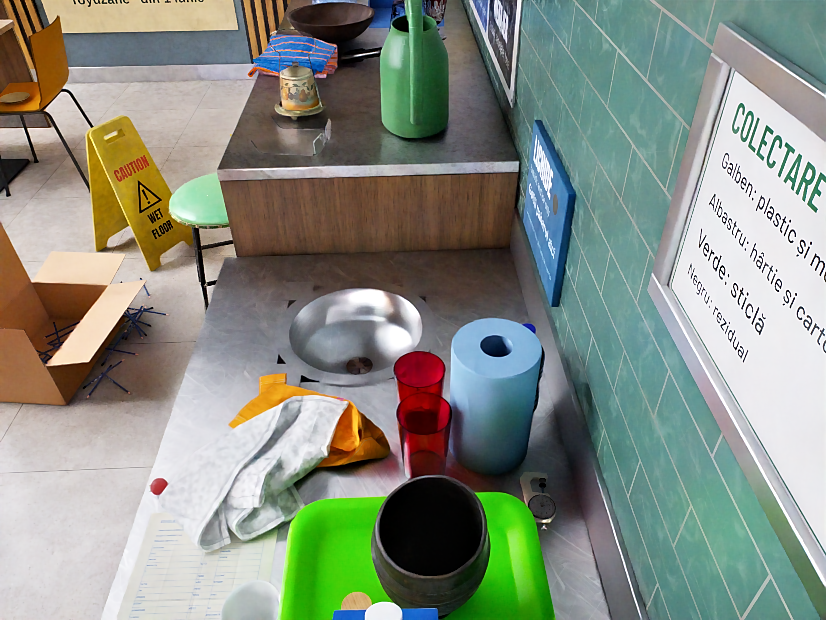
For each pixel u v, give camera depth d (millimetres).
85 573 1786
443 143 1349
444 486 694
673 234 560
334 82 1637
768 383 436
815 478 390
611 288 756
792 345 408
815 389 387
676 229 556
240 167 1274
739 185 464
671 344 593
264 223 1347
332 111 1490
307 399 1018
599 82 775
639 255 664
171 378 2374
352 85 1619
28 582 1768
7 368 2171
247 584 761
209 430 1010
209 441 993
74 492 1993
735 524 489
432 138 1368
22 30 4566
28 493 1992
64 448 2127
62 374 2234
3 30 3336
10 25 3398
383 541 703
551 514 875
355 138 1373
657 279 596
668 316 575
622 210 710
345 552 793
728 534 500
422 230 1373
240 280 1318
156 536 866
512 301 1253
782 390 420
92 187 2797
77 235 3150
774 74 404
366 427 979
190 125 4172
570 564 829
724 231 487
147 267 2930
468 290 1283
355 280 1310
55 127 3290
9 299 2415
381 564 636
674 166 574
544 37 1048
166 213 2943
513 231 1345
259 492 870
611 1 724
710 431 523
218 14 4542
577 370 916
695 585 561
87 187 3472
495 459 912
